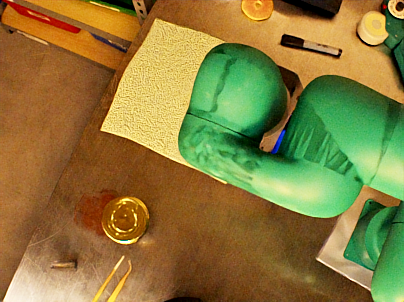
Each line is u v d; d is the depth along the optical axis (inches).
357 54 35.65
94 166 33.80
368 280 31.35
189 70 35.34
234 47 14.47
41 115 71.61
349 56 35.61
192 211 33.06
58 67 73.39
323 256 31.78
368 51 35.71
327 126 13.21
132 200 30.49
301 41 35.13
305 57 35.58
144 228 30.11
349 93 13.39
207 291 31.82
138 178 33.59
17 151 70.36
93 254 32.40
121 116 34.57
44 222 32.90
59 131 71.01
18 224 67.84
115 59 68.92
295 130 13.94
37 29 70.29
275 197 13.93
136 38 36.02
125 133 34.27
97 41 69.63
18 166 69.83
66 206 33.16
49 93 72.41
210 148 14.31
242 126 14.41
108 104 34.83
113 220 30.24
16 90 72.61
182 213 33.03
